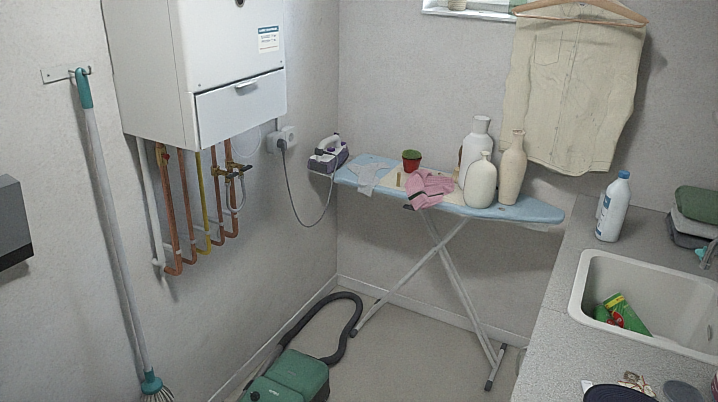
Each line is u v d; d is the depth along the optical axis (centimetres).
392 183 215.3
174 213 166.4
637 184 196.0
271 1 140.0
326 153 221.5
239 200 195.8
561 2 161.5
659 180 191.5
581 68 178.0
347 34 230.4
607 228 170.7
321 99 232.3
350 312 273.0
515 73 189.3
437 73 217.4
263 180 206.9
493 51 202.5
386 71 228.4
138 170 149.0
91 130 125.7
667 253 167.4
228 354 213.9
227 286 202.0
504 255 236.4
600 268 165.8
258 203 207.6
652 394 111.3
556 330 131.6
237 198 194.4
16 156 116.0
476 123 197.0
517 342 250.8
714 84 171.0
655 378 117.1
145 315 165.3
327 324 263.8
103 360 153.7
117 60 130.1
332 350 246.9
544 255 226.7
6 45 108.2
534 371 118.4
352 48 232.0
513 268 236.8
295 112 215.9
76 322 141.7
